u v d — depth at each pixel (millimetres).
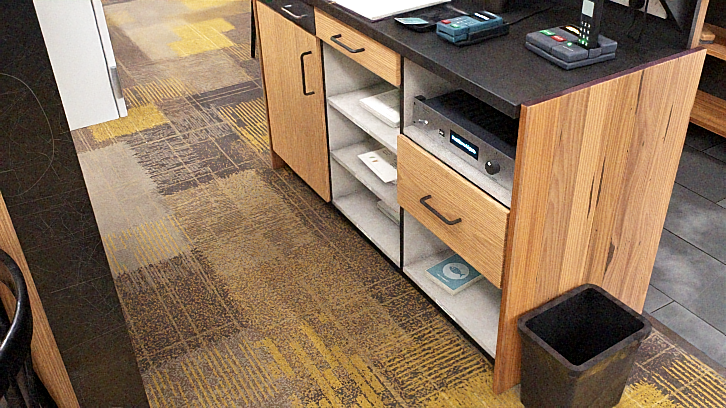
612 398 1968
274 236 2747
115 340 1181
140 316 2391
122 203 2975
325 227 2787
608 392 1929
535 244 1810
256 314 2382
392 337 2272
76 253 1070
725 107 3133
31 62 911
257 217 2859
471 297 2240
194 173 3161
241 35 4592
